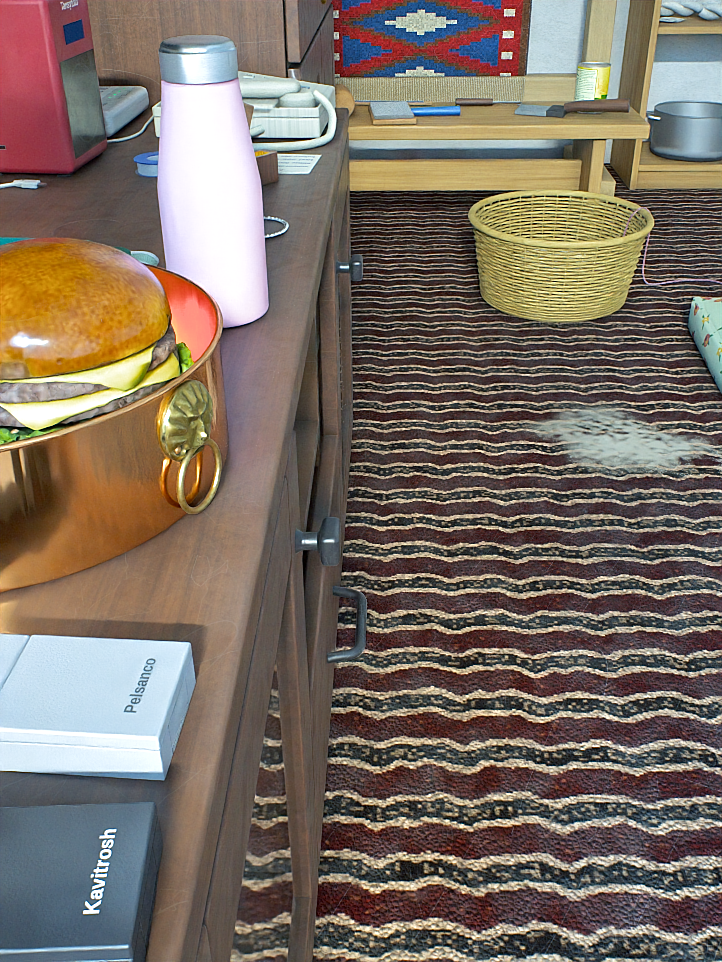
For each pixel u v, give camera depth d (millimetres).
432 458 1503
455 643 1138
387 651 1128
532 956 807
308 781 688
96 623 382
